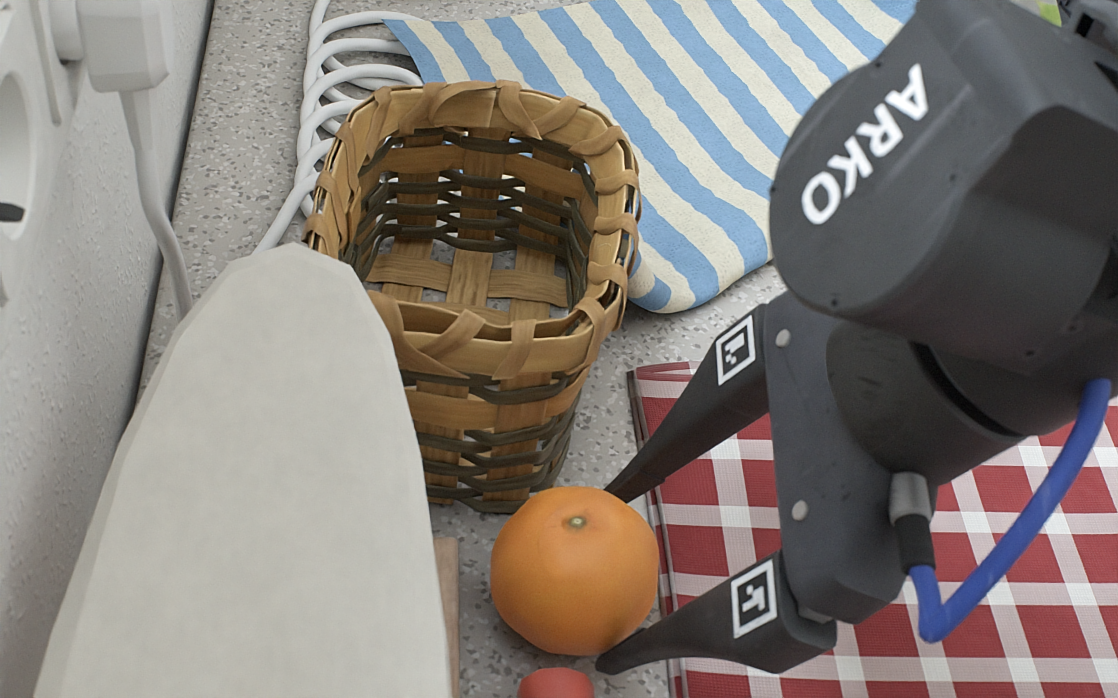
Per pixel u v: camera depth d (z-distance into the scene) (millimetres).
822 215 314
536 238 622
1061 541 549
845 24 790
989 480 565
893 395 370
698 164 689
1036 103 272
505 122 566
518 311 605
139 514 379
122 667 348
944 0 297
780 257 323
